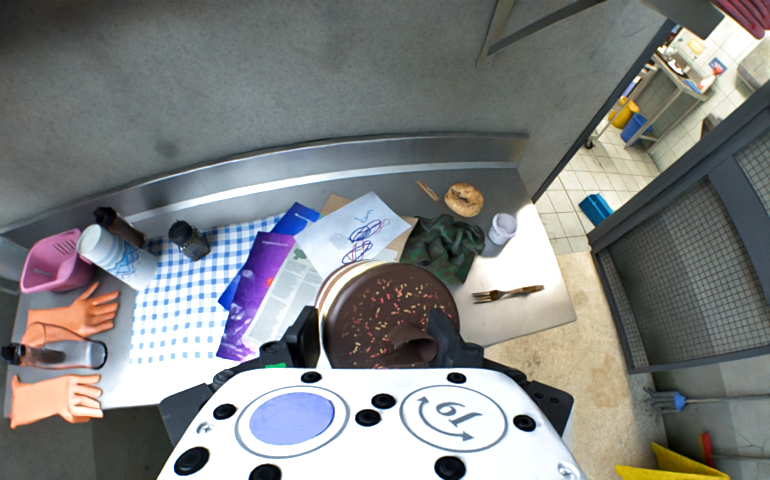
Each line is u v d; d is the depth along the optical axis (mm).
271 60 340
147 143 372
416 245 580
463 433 59
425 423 62
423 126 571
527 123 614
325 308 155
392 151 597
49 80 188
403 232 569
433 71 442
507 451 55
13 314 378
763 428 842
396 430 59
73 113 247
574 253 1754
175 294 467
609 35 387
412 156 628
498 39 390
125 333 418
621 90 523
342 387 74
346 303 142
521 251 640
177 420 66
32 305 367
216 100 365
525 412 71
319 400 66
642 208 1335
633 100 2354
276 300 501
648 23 353
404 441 55
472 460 52
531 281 618
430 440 57
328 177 613
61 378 335
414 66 425
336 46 354
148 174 433
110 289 435
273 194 580
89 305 397
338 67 391
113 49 210
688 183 1006
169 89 307
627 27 367
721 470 1037
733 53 1292
